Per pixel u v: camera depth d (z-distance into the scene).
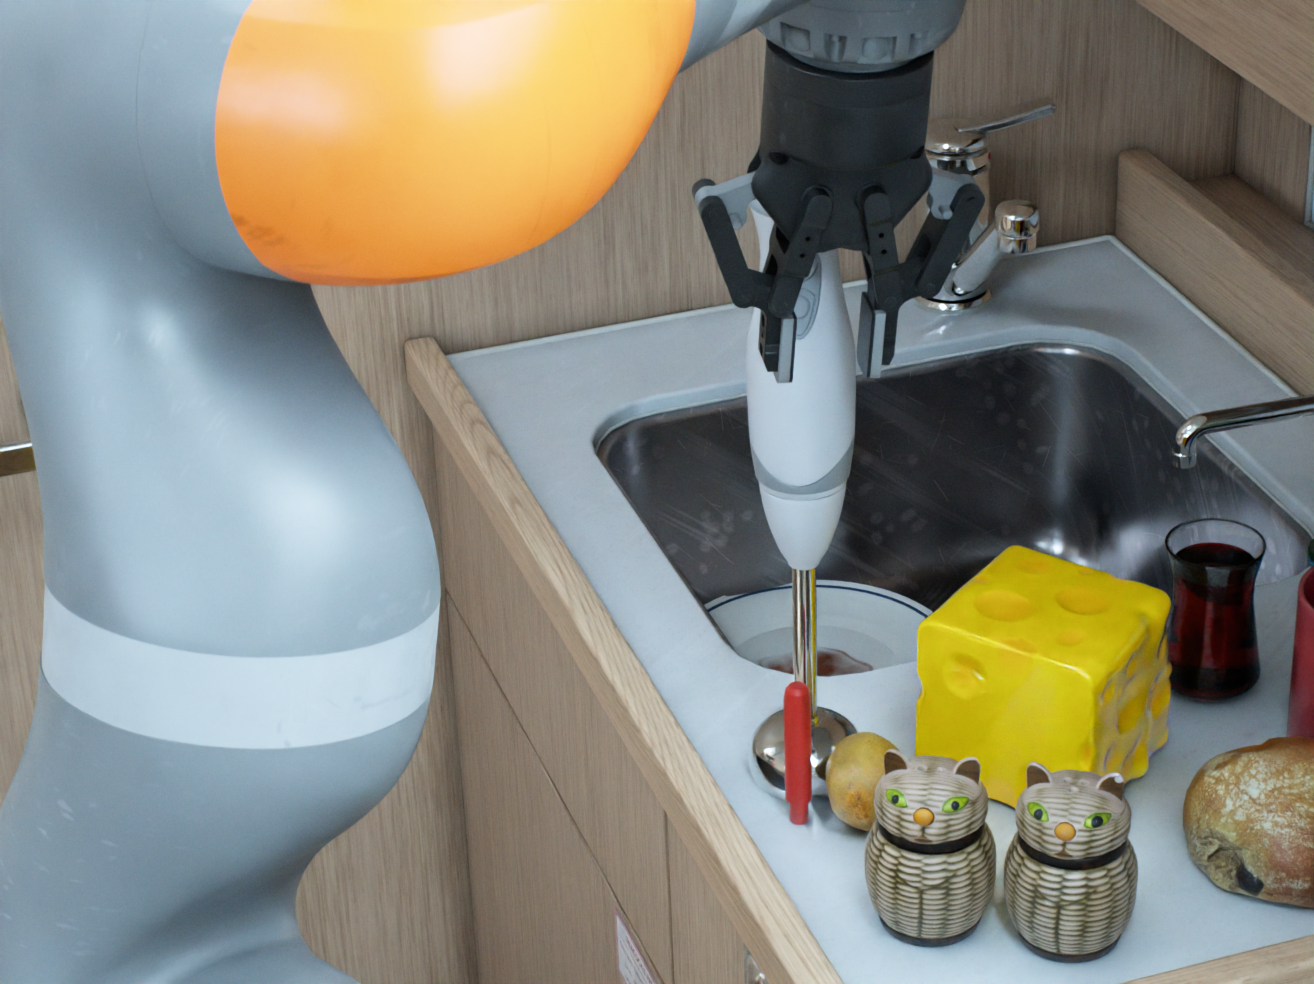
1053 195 2.178
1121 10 2.125
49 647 1.030
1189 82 2.171
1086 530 2.130
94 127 0.951
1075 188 2.182
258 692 0.995
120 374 0.990
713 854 1.546
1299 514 1.865
